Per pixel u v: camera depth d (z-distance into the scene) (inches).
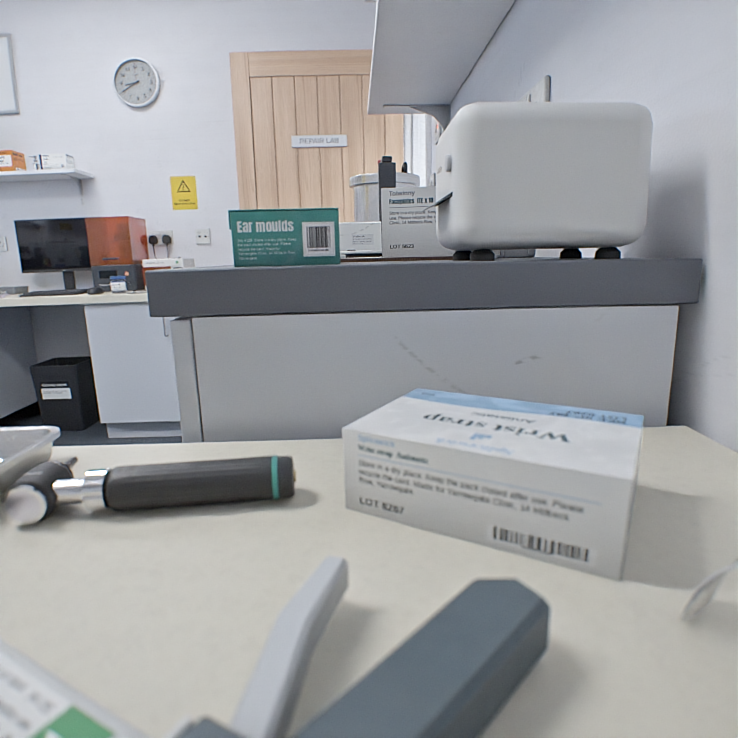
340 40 108.60
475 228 16.47
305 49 108.77
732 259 15.17
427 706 5.34
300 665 6.40
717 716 6.14
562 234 16.62
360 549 10.14
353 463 11.44
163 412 102.03
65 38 106.57
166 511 11.84
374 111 59.90
